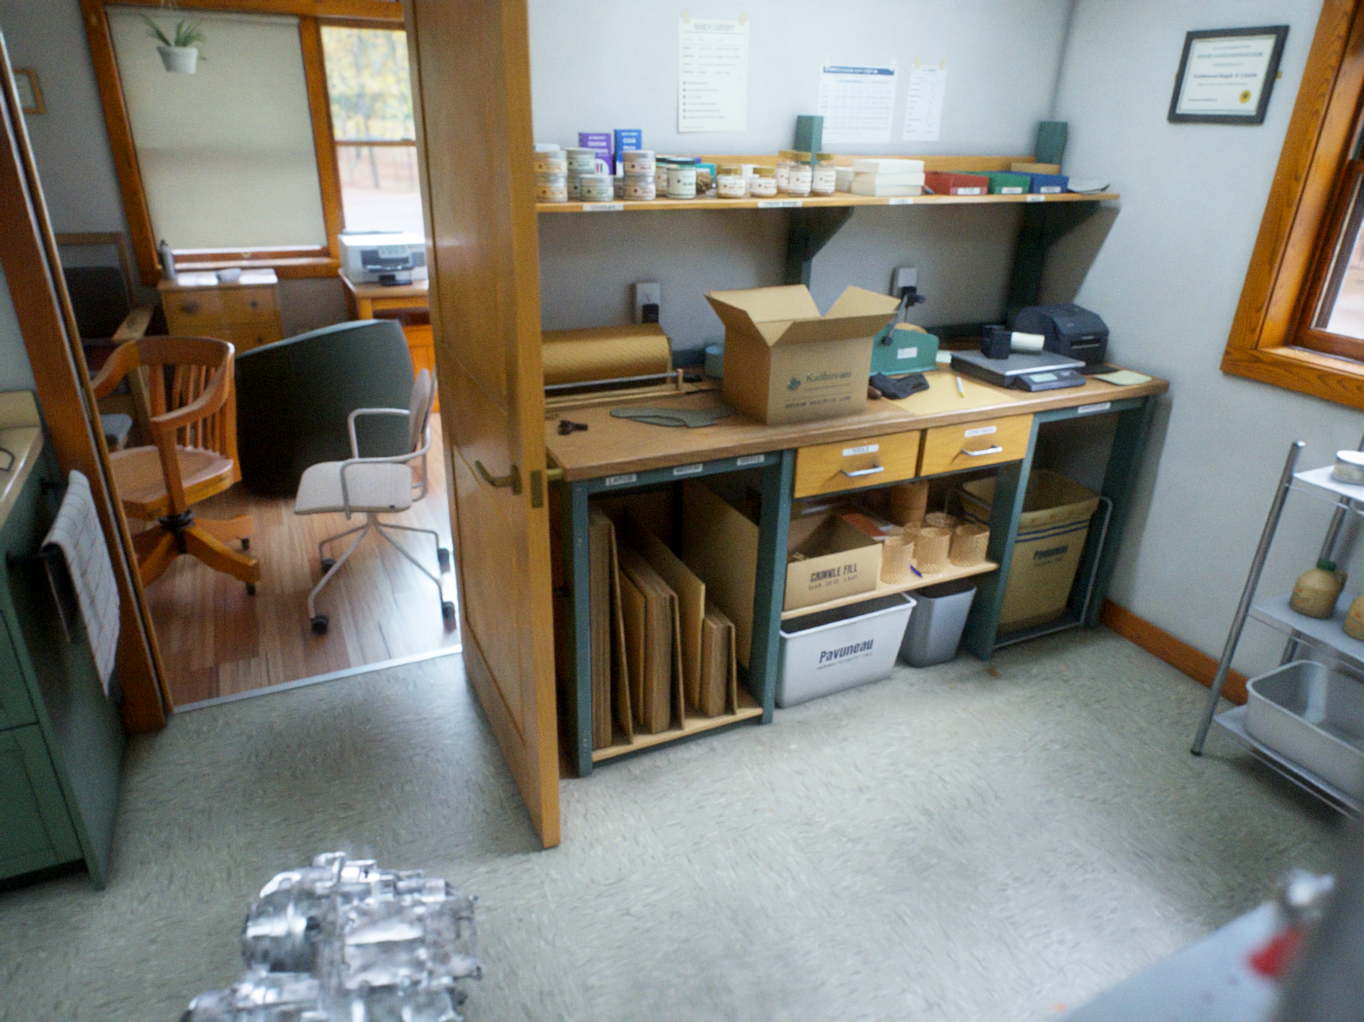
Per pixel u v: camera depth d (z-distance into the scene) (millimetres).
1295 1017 379
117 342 4047
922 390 2541
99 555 2044
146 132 4559
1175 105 2606
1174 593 2875
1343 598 2330
